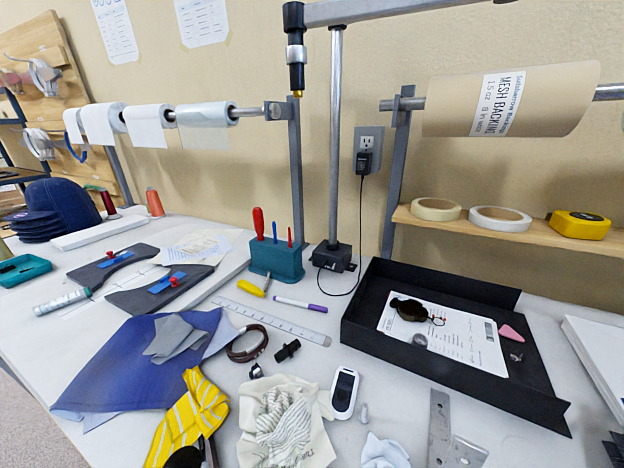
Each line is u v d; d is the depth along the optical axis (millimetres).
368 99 620
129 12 879
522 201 553
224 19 719
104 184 1377
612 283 536
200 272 665
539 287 603
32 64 1168
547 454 323
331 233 695
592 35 421
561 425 348
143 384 403
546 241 444
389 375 422
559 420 334
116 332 477
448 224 513
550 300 577
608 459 317
